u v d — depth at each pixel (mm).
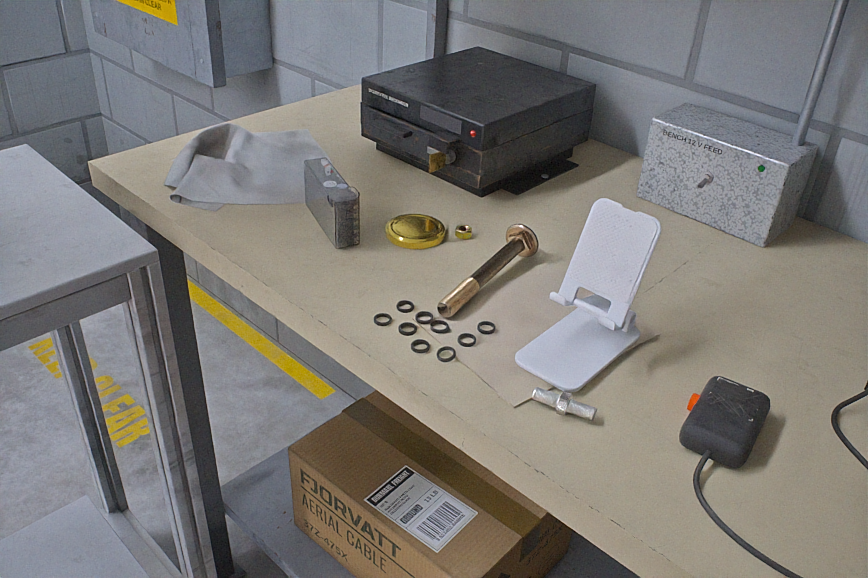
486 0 1218
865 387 709
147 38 1702
